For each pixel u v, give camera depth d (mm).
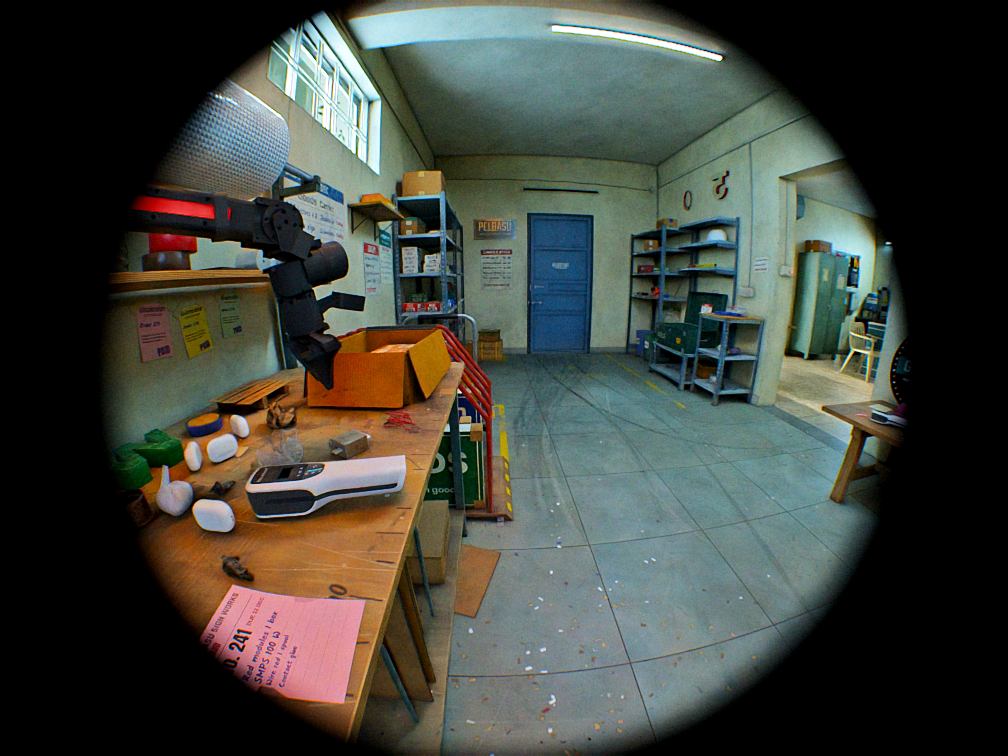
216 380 815
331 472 391
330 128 1653
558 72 2275
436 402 816
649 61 1969
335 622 242
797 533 1188
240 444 564
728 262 3107
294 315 420
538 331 5067
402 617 483
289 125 1036
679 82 2187
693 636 835
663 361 4225
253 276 688
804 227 4590
